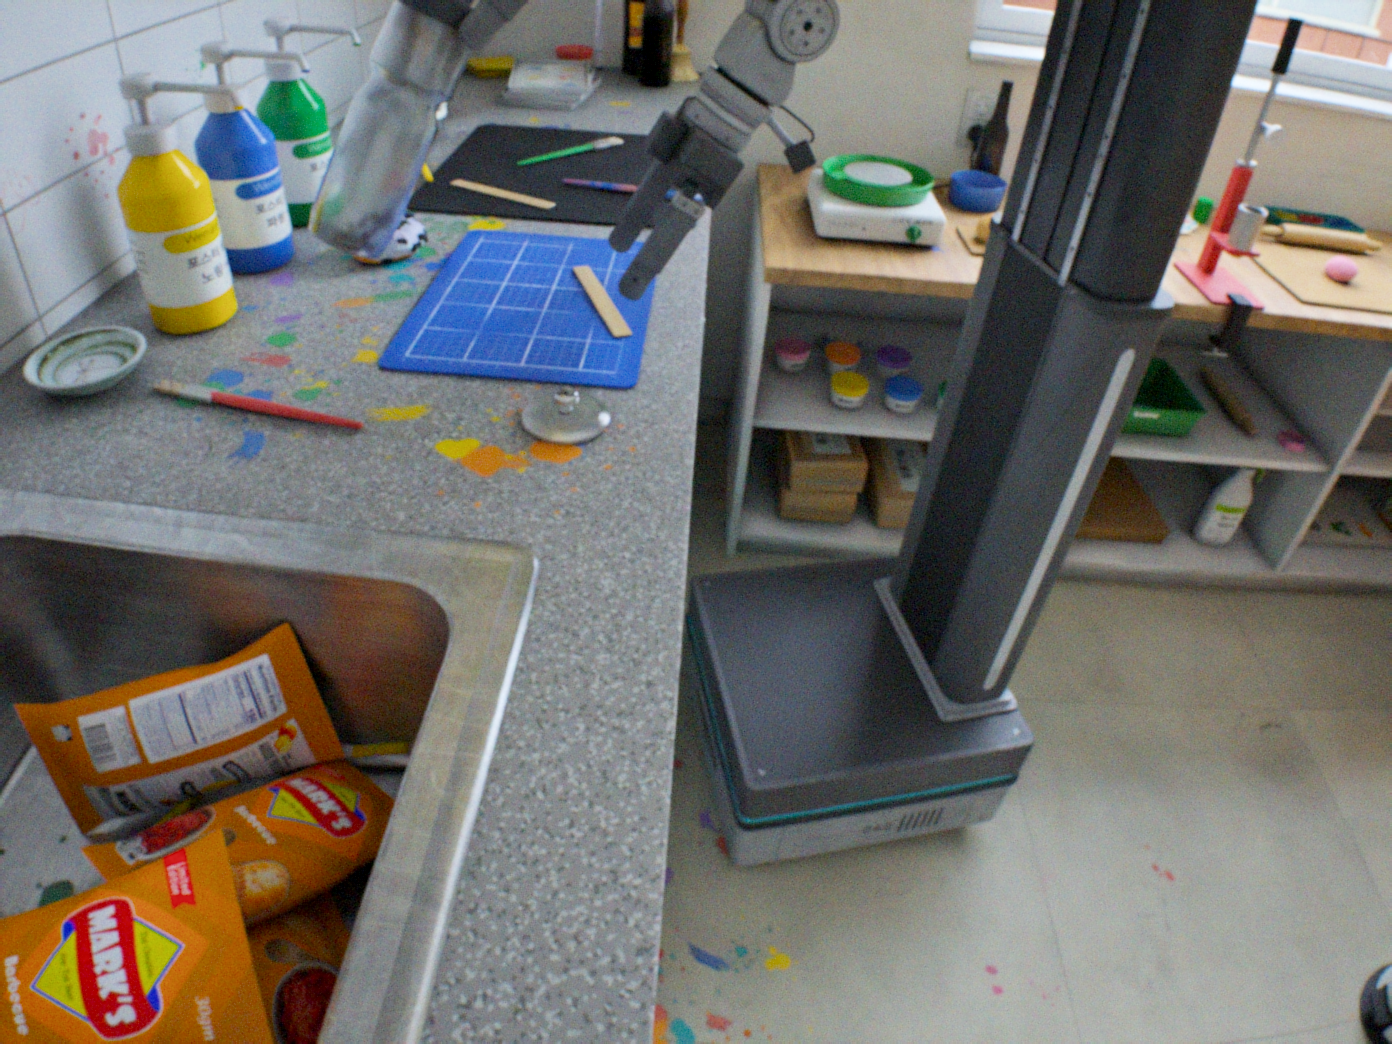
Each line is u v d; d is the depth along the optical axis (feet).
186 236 2.220
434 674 1.729
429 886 1.135
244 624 1.735
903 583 4.258
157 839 1.416
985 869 4.018
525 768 1.317
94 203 2.470
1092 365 2.813
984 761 3.735
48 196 2.265
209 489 1.821
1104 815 4.272
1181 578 5.741
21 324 2.209
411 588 1.639
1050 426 3.004
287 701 1.736
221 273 2.365
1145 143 2.450
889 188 4.906
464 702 1.404
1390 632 5.405
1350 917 3.711
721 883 3.925
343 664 1.773
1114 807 4.312
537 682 1.457
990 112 5.536
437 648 1.678
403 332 2.423
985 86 5.472
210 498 1.797
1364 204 5.659
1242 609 5.582
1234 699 4.927
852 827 3.849
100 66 2.414
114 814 1.653
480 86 4.892
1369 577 5.521
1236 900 3.847
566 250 2.968
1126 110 2.507
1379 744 4.617
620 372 2.306
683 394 2.249
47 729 1.568
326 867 1.493
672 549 1.752
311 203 3.005
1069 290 2.829
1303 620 5.501
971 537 3.572
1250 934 3.691
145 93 2.050
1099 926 3.765
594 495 1.882
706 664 4.212
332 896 1.625
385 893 1.125
